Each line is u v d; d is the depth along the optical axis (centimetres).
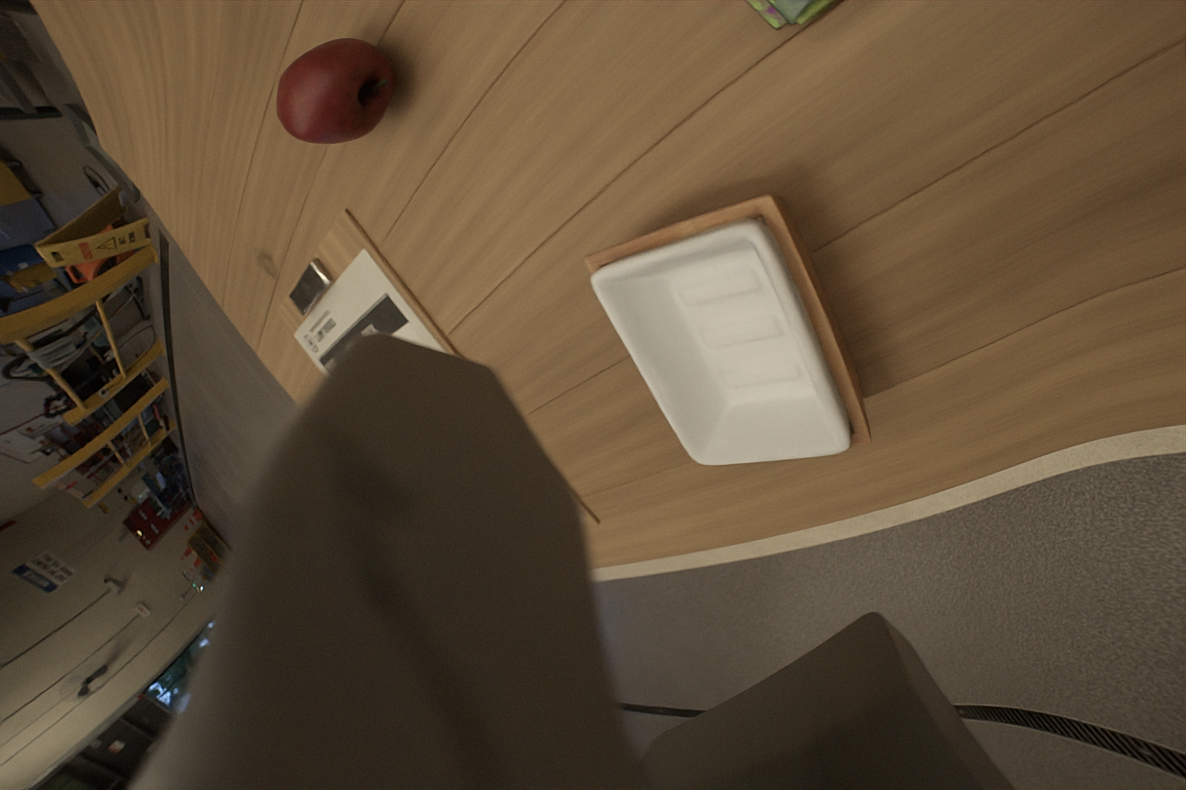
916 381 26.7
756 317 26.8
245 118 40.0
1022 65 15.8
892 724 6.6
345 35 30.0
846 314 26.8
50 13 45.4
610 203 29.7
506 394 6.6
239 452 482.8
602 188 29.4
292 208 44.0
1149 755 151.7
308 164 39.5
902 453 29.7
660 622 252.0
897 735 6.4
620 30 23.2
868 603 175.0
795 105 21.8
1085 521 112.1
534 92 27.5
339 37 30.3
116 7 39.5
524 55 26.3
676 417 29.6
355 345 5.9
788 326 26.1
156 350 447.5
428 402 5.4
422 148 33.3
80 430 903.8
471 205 34.4
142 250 315.0
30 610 978.9
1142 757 154.7
